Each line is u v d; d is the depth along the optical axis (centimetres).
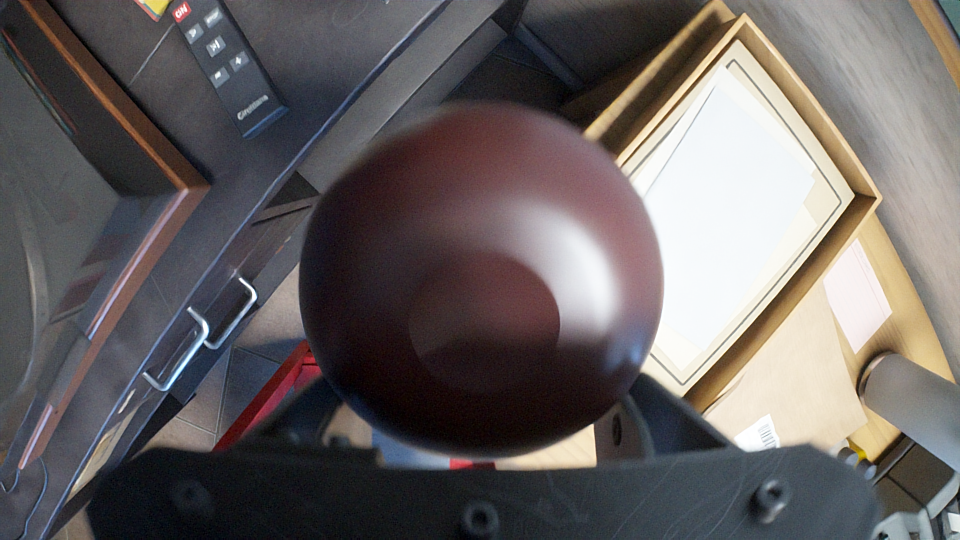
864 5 28.9
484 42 105.1
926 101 30.0
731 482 5.7
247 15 38.8
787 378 50.0
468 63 106.0
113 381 45.4
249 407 86.6
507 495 5.9
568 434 10.0
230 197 41.9
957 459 33.2
